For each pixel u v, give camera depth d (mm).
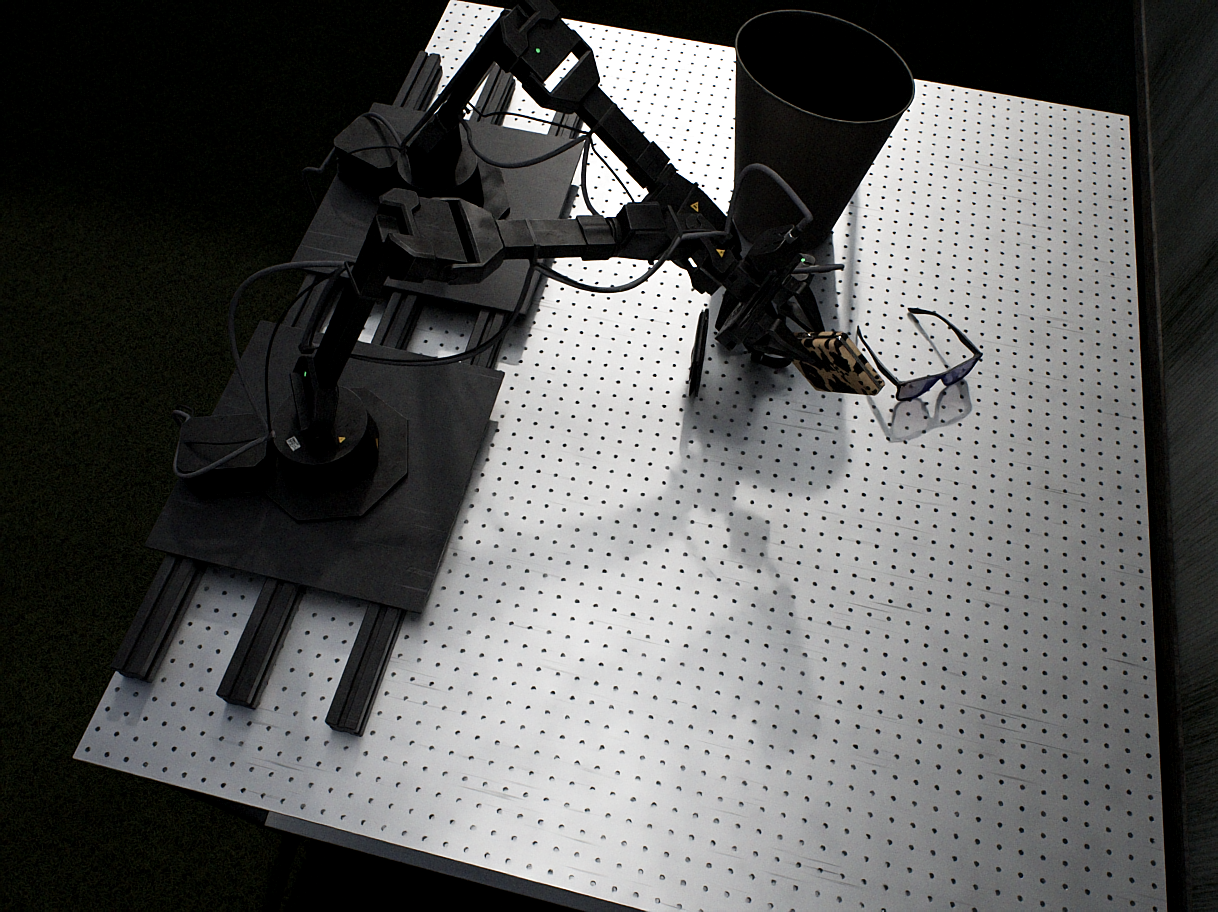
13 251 2564
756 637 1196
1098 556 1258
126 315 2466
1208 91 1726
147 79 2902
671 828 1084
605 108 1150
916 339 1426
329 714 1100
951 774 1118
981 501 1295
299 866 1833
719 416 1354
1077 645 1198
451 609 1207
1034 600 1226
